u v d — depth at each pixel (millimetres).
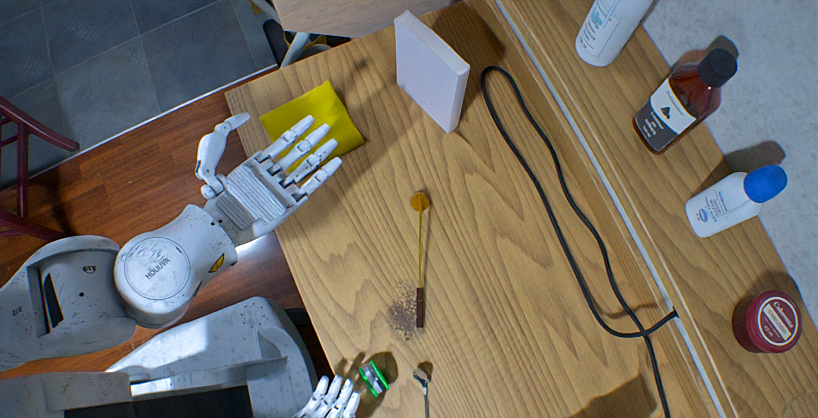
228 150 1804
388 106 886
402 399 765
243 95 890
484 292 807
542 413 761
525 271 816
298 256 818
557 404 764
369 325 793
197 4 1966
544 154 867
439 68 721
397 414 759
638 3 425
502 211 841
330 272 813
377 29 970
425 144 869
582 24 542
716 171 500
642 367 778
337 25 907
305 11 833
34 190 1760
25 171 1490
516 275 815
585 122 513
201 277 472
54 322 406
